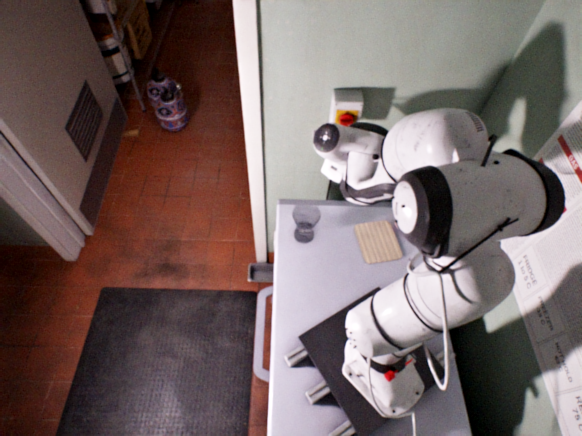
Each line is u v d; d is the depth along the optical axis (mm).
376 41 1002
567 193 819
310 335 1050
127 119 2757
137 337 1875
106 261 2112
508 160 489
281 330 1093
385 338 665
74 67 2011
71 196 1962
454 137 507
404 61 1050
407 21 956
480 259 481
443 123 514
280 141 1317
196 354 1834
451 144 509
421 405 992
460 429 963
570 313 801
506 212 454
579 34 801
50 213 1857
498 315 1067
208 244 2191
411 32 980
